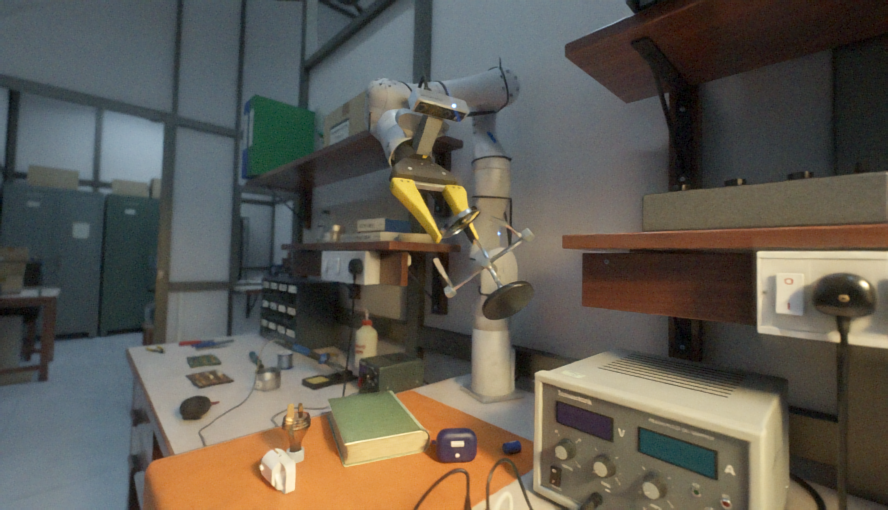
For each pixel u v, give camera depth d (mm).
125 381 3385
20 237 4612
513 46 1010
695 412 381
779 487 434
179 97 2823
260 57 3220
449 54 1192
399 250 994
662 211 548
